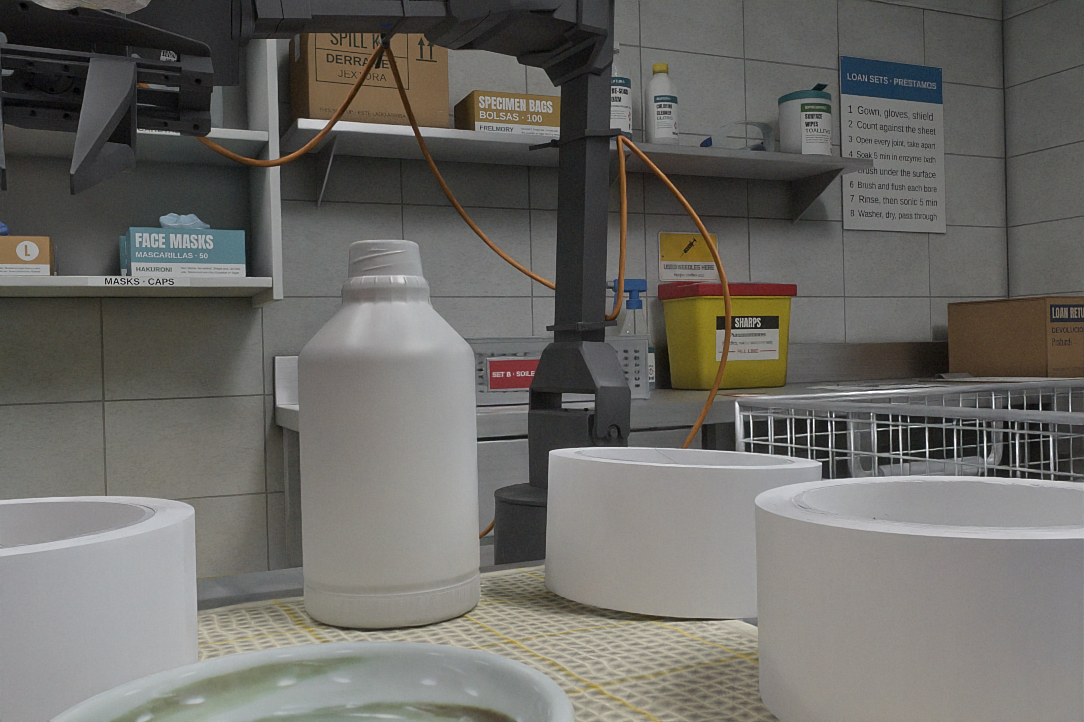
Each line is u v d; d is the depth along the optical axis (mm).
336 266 2119
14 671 208
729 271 2522
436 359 329
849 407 381
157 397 1974
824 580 220
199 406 2006
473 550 343
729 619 327
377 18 661
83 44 500
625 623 327
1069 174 2725
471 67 2245
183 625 246
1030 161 2837
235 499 2033
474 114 2048
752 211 2552
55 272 1790
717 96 2511
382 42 702
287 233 2078
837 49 2666
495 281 2266
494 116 2062
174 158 1926
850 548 214
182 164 1985
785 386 2381
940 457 2805
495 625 327
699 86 2489
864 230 2699
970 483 281
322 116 1905
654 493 329
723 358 753
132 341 1956
